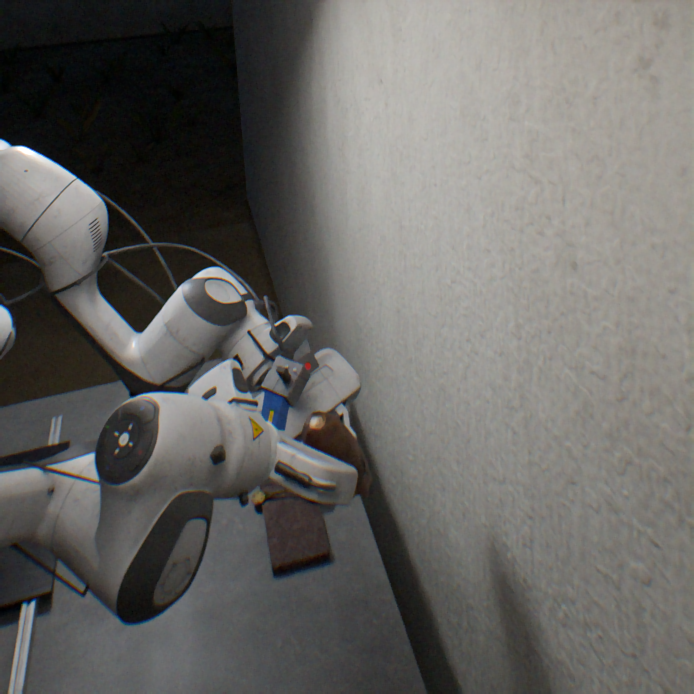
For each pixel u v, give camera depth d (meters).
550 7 0.653
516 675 0.893
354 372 1.000
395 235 1.206
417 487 1.234
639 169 0.552
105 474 0.608
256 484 0.711
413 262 1.126
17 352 2.699
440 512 1.123
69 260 0.923
